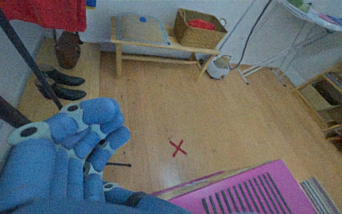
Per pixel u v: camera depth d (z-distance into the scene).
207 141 1.316
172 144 1.201
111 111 0.071
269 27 1.804
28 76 1.055
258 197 0.525
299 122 1.885
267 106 1.879
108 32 1.426
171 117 1.348
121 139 0.103
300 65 2.358
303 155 1.571
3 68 0.848
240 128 1.523
